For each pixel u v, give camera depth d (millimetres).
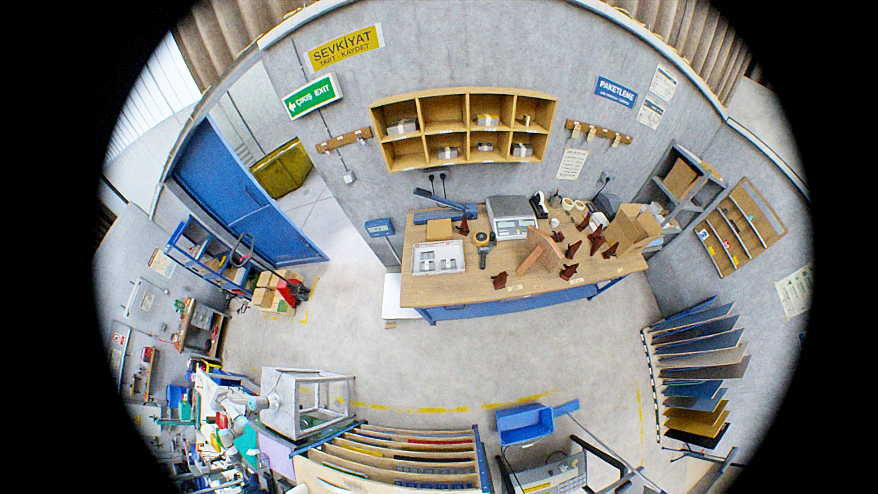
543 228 1137
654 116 522
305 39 257
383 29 337
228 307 1724
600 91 530
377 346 1542
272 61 263
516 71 537
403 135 673
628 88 452
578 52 387
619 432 777
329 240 2354
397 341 1570
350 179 953
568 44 367
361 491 316
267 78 3330
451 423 1134
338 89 507
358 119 686
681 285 1062
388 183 1079
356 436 798
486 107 707
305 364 1388
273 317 1681
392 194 1163
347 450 582
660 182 869
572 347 1394
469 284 957
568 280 920
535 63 488
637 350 1207
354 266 2066
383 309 1674
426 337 1585
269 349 1429
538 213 1176
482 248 1011
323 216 2693
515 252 1048
